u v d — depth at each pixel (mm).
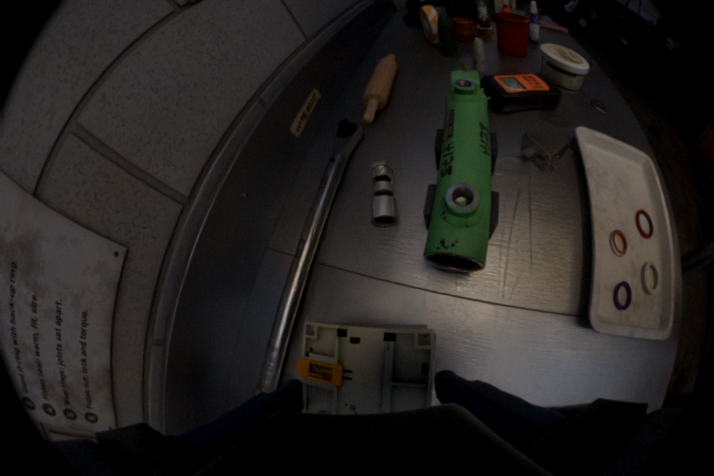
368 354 126
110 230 132
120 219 143
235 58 221
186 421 164
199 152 224
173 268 213
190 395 182
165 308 201
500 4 416
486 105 189
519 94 207
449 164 165
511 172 211
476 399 72
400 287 215
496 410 56
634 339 77
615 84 771
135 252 164
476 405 70
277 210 315
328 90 362
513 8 402
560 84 201
